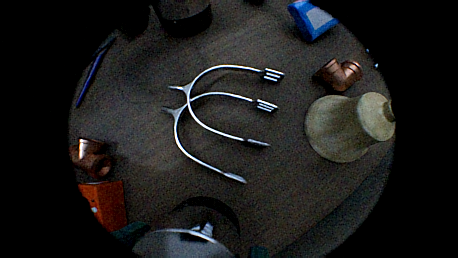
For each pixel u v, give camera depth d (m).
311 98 0.152
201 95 0.141
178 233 0.068
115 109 0.153
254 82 0.156
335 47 0.165
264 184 0.136
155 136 0.146
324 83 0.155
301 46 0.165
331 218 0.146
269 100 0.152
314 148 0.139
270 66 0.159
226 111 0.150
